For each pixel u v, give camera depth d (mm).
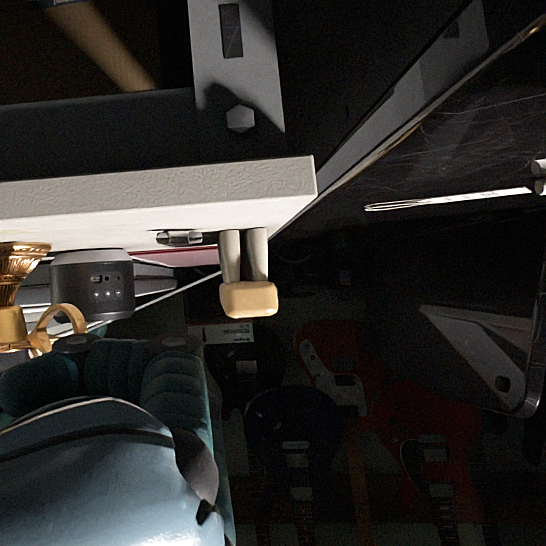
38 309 662
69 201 256
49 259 595
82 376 139
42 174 272
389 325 864
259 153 260
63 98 841
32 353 361
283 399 2144
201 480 95
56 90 845
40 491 85
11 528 81
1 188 260
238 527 2378
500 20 139
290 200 250
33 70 856
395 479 2331
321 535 2344
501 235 574
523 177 330
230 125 259
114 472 88
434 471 2056
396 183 320
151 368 128
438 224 668
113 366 136
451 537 2012
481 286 596
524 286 515
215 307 2266
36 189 259
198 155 266
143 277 782
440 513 2026
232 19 271
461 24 159
